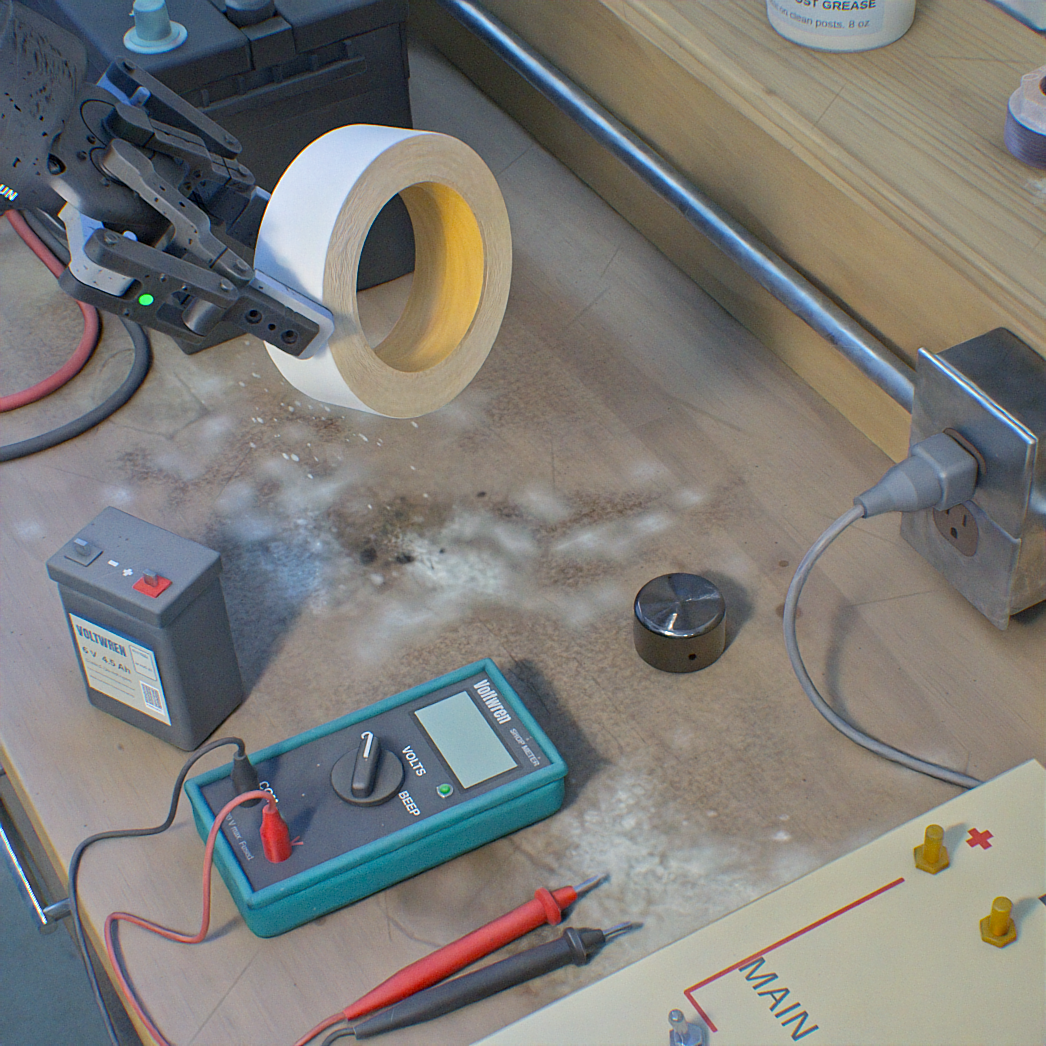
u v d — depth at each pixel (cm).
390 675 104.6
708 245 124.5
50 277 131.8
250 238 81.6
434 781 95.0
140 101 79.9
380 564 110.6
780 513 112.0
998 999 82.6
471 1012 89.5
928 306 105.7
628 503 113.2
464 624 107.0
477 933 91.0
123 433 119.9
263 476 116.4
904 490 96.6
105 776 100.5
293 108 118.2
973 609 105.9
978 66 109.6
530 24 135.1
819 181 110.6
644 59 123.0
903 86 108.6
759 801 97.3
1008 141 103.3
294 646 106.4
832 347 115.9
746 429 117.3
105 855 96.9
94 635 98.7
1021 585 100.5
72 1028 196.6
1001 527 98.3
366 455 117.3
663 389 120.3
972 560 101.4
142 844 97.3
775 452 115.7
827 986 83.4
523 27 136.2
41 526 114.2
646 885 94.1
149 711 100.3
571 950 90.1
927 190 101.3
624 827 96.6
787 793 97.6
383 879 93.4
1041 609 105.7
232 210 80.9
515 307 126.9
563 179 137.1
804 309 111.0
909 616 105.8
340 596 109.0
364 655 105.7
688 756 99.6
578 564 109.8
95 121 76.0
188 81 113.3
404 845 92.7
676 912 92.9
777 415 118.1
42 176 72.0
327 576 110.1
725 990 83.5
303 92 117.9
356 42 117.8
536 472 115.5
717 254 123.9
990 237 98.2
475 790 94.5
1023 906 85.8
